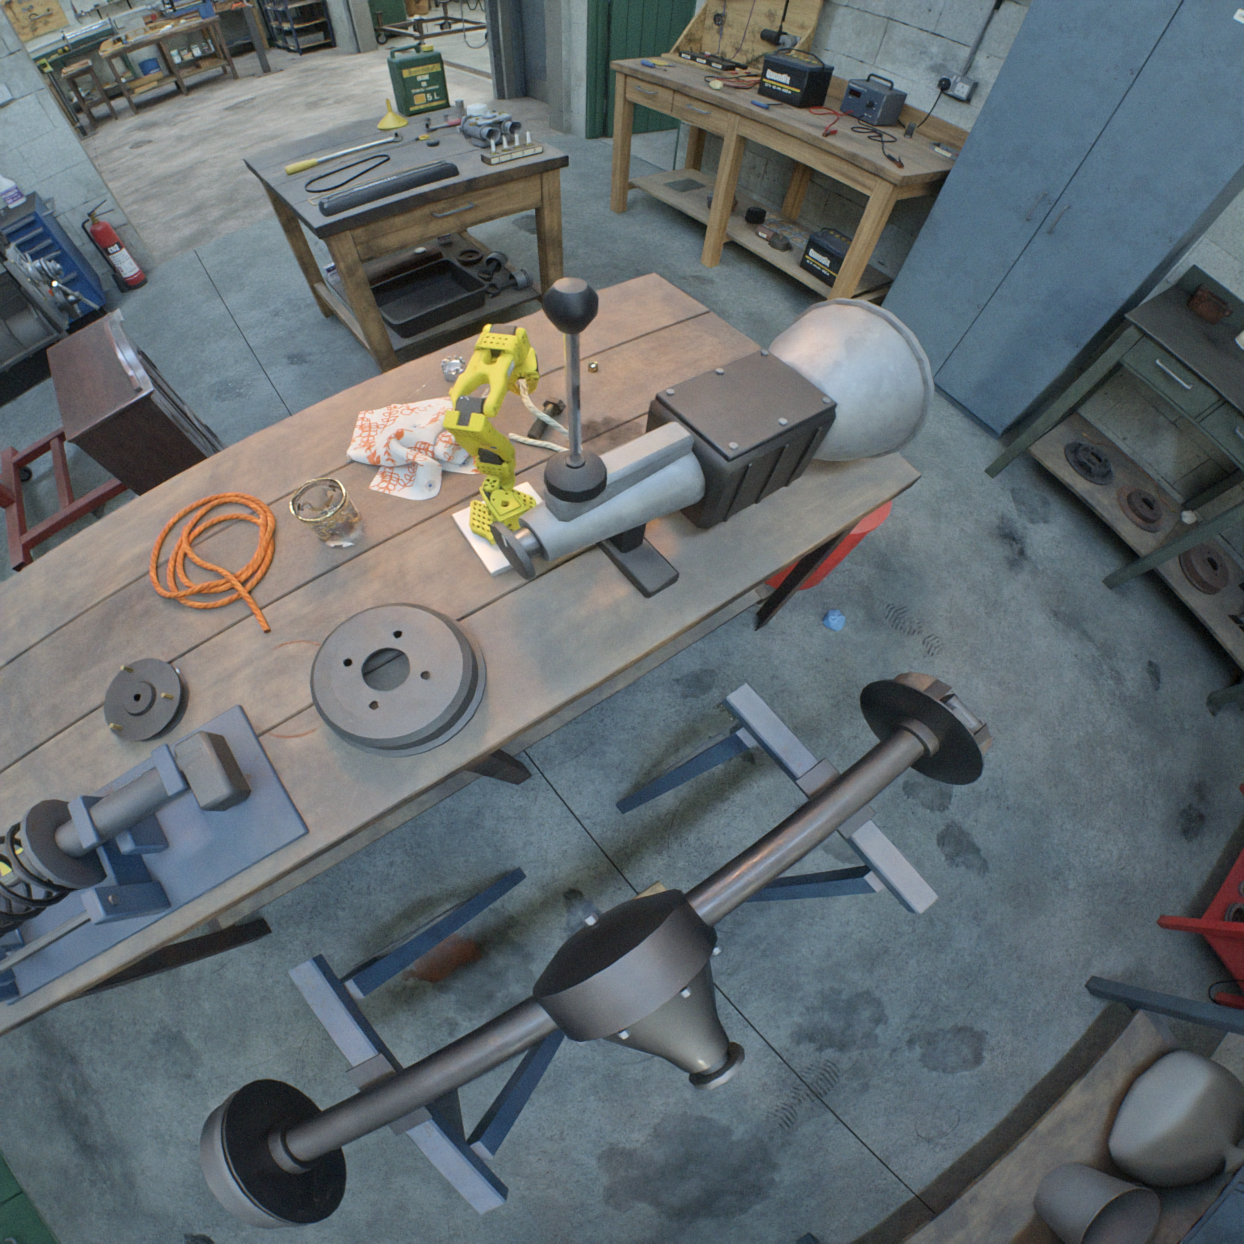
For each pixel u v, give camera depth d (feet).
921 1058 3.931
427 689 2.207
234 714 2.285
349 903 4.386
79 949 1.781
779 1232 3.225
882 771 2.581
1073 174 3.962
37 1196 2.675
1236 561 5.845
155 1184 3.012
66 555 2.631
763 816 4.867
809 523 2.874
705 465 2.181
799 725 5.237
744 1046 4.009
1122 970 4.191
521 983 4.190
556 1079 3.848
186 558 2.649
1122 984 3.795
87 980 1.757
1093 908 4.482
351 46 15.666
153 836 1.956
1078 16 2.784
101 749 2.205
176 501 2.800
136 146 11.887
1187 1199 2.456
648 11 8.124
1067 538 6.362
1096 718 5.347
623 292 3.663
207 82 15.054
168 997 3.855
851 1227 3.220
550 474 1.901
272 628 2.508
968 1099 3.734
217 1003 3.892
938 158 5.327
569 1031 1.950
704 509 2.417
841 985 4.237
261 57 14.154
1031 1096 3.701
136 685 2.240
